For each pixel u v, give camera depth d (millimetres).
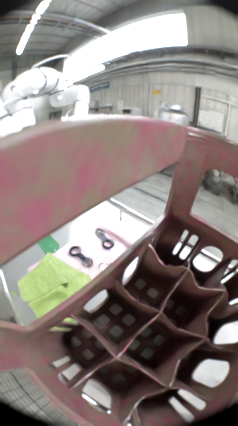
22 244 54
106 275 158
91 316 227
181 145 158
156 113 1880
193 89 1596
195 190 222
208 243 244
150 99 2351
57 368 69
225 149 146
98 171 74
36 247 387
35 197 51
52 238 423
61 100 349
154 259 254
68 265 345
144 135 89
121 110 2618
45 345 101
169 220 279
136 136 84
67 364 95
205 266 340
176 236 306
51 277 299
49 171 51
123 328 209
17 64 1873
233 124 1474
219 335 154
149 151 105
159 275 269
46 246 392
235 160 141
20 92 151
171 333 171
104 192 87
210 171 2359
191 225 261
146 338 186
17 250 52
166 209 252
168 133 116
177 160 169
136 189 1930
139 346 171
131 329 207
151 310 160
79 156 60
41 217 58
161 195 1827
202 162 187
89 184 74
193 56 1028
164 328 178
